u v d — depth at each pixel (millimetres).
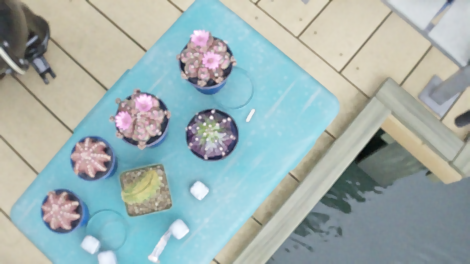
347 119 1512
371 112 1469
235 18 1160
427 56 1539
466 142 1461
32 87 1522
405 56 1539
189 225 1097
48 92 1520
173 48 1149
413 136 1516
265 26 1549
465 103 1520
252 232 1466
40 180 1108
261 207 1476
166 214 1100
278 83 1139
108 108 1130
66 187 1106
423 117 1468
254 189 1108
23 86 1536
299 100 1134
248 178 1111
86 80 1525
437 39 1242
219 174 1112
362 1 1562
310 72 1530
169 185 1108
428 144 1480
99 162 990
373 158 2181
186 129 1039
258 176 1111
